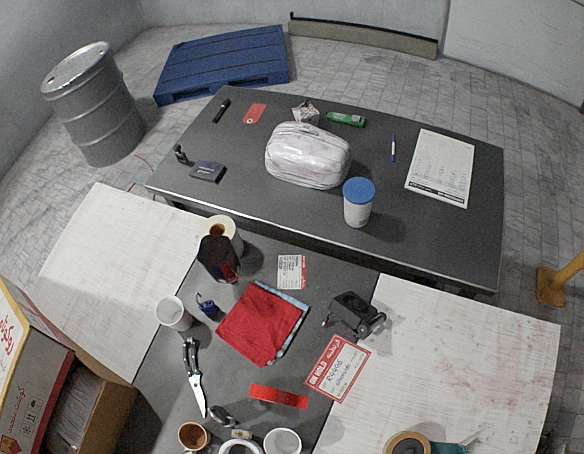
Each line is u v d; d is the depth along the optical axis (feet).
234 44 9.753
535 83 8.395
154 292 3.045
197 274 3.109
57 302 3.051
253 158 3.790
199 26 12.107
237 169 3.727
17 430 1.586
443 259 2.966
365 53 9.674
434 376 2.442
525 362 2.355
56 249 3.420
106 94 6.679
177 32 12.106
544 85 8.242
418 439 2.052
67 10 8.592
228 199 3.523
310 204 3.400
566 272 4.652
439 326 2.655
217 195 3.565
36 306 3.037
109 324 2.897
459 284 2.884
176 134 8.353
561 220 6.067
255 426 2.372
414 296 2.819
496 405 2.215
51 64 9.186
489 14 7.348
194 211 4.286
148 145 8.274
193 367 2.622
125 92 7.381
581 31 5.840
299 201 3.430
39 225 7.332
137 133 8.211
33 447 1.680
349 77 8.979
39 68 8.723
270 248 3.186
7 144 8.579
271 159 3.394
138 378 2.614
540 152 7.128
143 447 2.274
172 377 2.615
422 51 9.254
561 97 8.171
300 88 8.845
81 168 8.216
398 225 3.192
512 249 5.877
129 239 3.384
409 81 8.759
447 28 8.497
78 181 7.955
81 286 3.134
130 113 7.664
